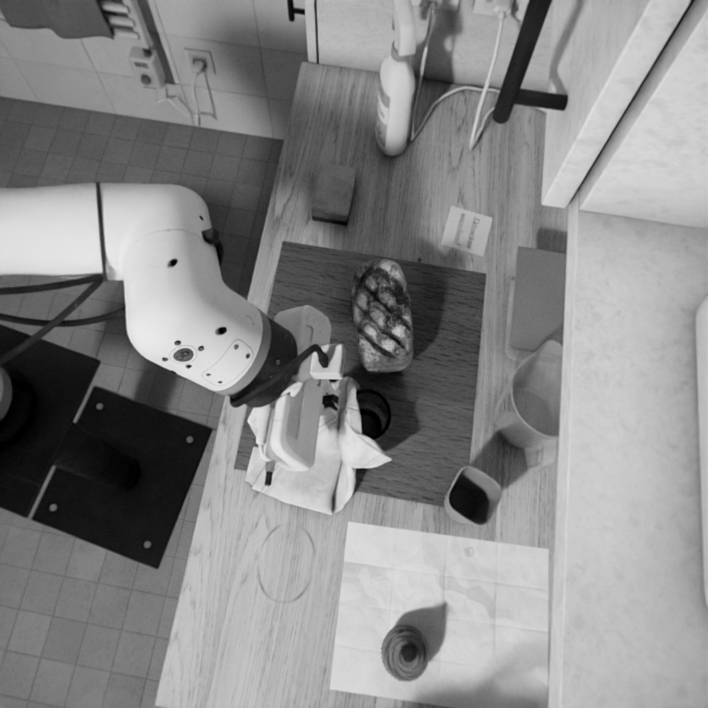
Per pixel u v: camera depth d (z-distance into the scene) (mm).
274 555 873
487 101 1144
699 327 363
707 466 332
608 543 332
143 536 1736
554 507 897
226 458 919
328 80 1159
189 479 1790
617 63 307
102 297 1997
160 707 810
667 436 352
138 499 1770
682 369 366
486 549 877
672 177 358
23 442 1102
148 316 576
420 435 931
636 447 350
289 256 1032
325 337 814
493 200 1072
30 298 1995
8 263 634
